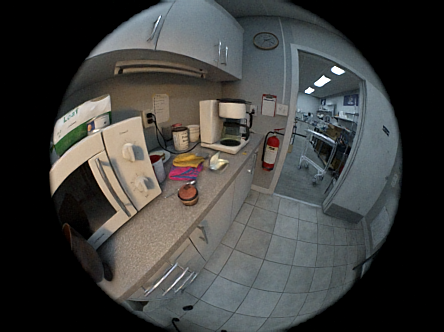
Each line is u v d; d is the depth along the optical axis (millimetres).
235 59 668
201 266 584
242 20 476
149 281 150
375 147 383
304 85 3204
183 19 135
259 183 1588
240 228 1120
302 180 1888
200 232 421
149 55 214
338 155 2394
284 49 598
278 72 810
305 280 438
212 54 447
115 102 326
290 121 1016
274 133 1064
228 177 453
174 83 638
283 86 873
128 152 186
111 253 107
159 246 190
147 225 233
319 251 686
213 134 650
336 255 516
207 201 340
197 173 435
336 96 2231
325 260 544
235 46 580
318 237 855
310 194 1542
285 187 1725
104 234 125
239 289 516
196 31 252
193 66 488
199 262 519
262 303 341
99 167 111
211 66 518
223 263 763
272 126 1152
